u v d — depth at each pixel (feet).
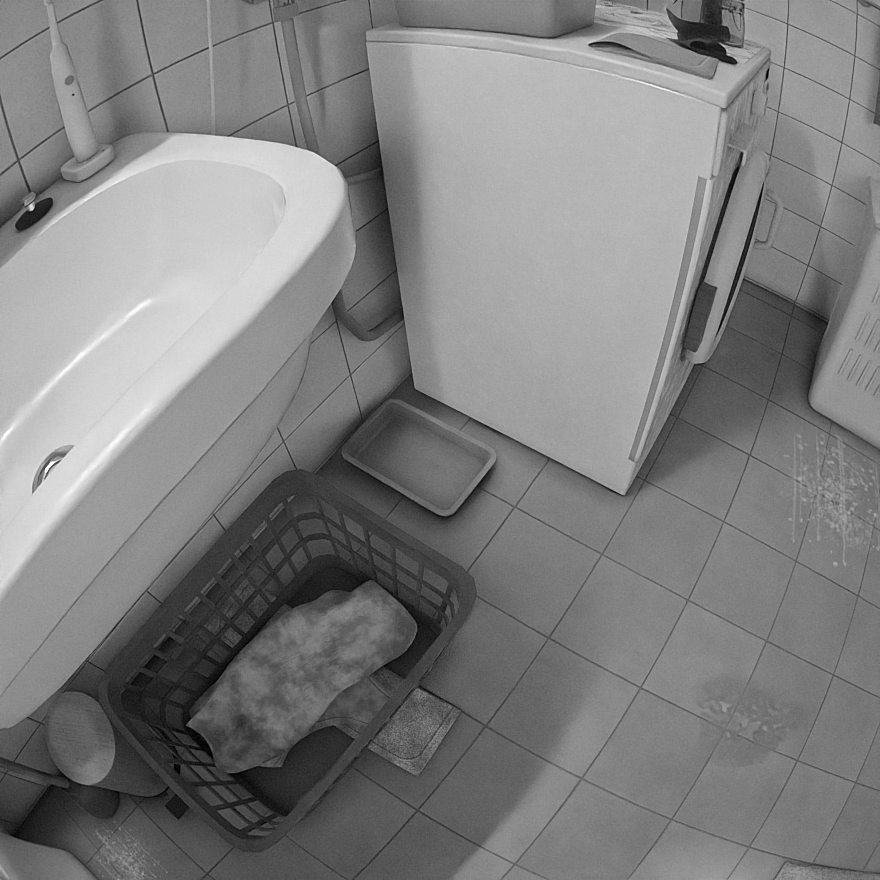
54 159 1.497
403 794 2.729
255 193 1.317
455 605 3.443
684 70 1.719
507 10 1.892
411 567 3.614
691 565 3.458
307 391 3.596
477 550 3.658
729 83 1.680
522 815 2.605
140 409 0.786
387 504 3.901
